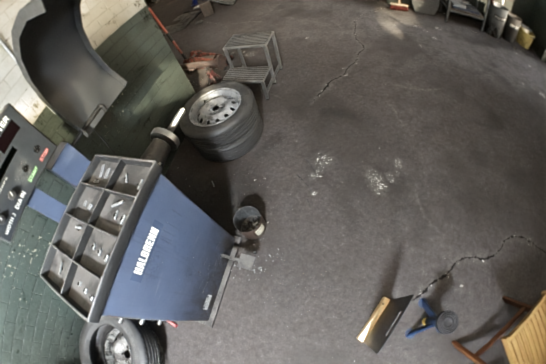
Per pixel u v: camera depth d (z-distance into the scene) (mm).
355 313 1216
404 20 2468
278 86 2199
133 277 760
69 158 852
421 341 1051
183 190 1854
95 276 624
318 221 1514
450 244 1251
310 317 1259
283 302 1329
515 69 1768
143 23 1372
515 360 537
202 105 1843
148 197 773
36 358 846
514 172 1319
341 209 1518
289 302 1322
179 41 3318
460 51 2024
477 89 1735
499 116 1557
